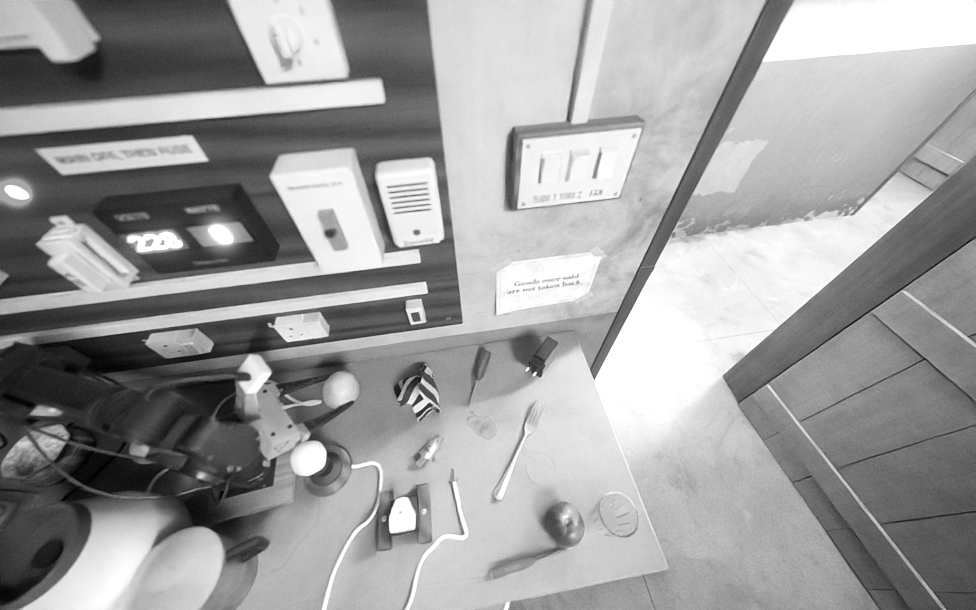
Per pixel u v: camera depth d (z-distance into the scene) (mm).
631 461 1438
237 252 467
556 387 766
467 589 549
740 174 2005
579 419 719
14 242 444
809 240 2286
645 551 574
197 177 416
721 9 383
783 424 1343
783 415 1337
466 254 610
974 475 862
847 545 1191
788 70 1581
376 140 415
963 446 873
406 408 744
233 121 376
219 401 765
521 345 839
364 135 409
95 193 412
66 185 400
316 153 408
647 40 395
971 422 852
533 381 777
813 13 1416
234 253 467
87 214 430
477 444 692
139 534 514
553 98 428
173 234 429
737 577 1190
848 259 2164
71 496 649
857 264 1057
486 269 648
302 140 402
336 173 387
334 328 682
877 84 1702
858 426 1099
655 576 1198
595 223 601
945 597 954
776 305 1945
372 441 701
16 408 456
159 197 409
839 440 1163
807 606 1139
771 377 1405
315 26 309
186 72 337
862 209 2484
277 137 396
